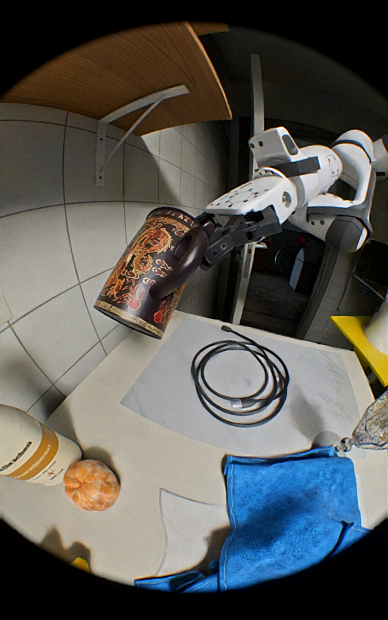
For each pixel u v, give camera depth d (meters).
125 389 0.241
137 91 0.088
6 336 0.132
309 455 0.128
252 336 0.370
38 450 0.069
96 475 0.089
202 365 0.289
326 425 0.165
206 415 0.210
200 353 0.323
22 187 0.101
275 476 0.111
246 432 0.183
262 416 0.203
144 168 0.309
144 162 0.299
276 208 0.144
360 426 0.086
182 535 0.058
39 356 0.190
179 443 0.172
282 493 0.086
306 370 0.273
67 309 0.241
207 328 0.394
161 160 0.351
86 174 0.187
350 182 0.186
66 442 0.115
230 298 1.736
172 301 0.145
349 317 0.477
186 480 0.127
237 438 0.177
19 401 0.141
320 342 1.486
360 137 0.103
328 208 0.177
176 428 0.191
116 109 0.121
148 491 0.109
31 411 0.161
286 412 0.203
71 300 0.246
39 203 0.137
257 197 0.135
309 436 0.158
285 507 0.064
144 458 0.148
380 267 0.767
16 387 0.141
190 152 0.472
